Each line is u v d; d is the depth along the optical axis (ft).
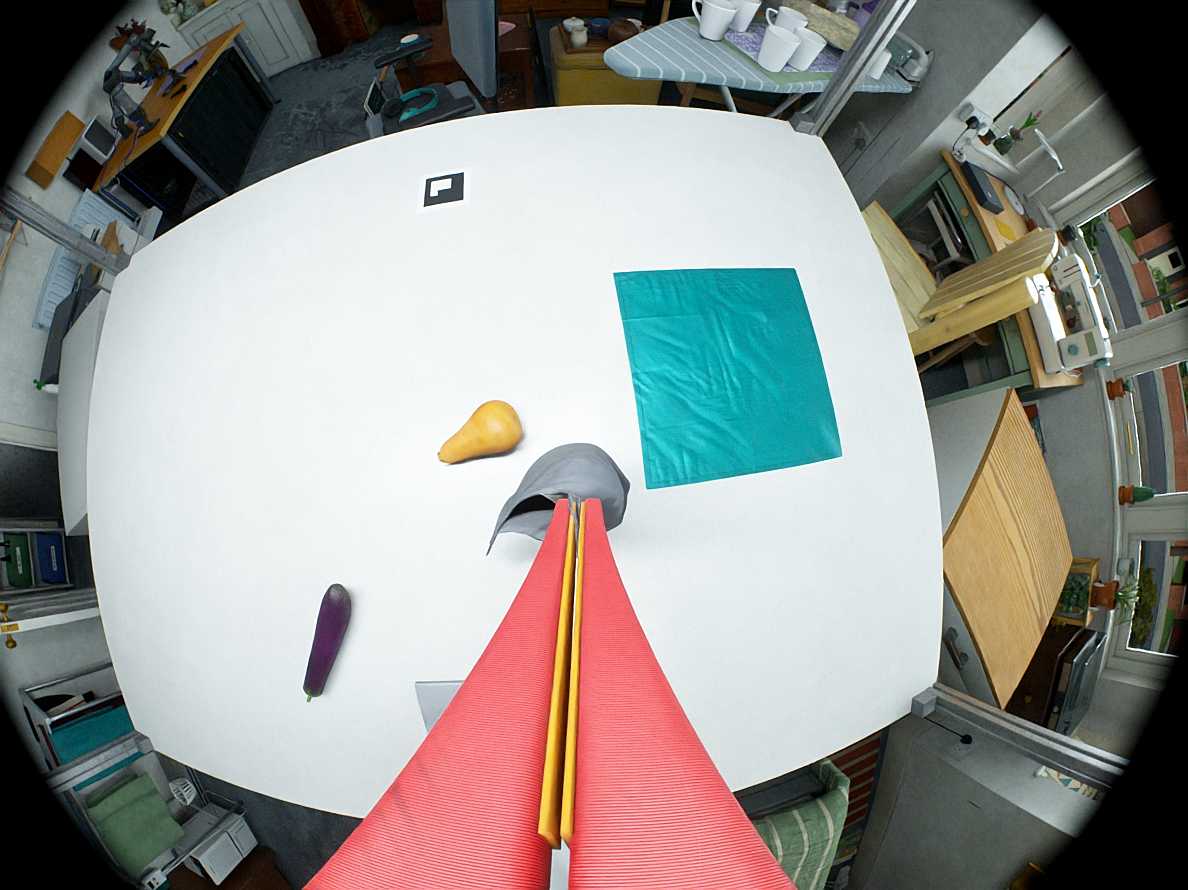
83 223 2.350
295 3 3.661
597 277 1.823
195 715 1.395
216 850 2.307
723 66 1.960
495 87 2.967
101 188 2.460
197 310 1.720
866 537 1.726
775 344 1.822
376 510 1.645
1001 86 1.473
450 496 1.669
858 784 4.028
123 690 1.325
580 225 1.858
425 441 1.693
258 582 1.562
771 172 1.983
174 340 1.689
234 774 1.358
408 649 1.573
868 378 1.834
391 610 1.592
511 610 0.201
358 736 1.490
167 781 2.857
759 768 1.551
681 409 1.757
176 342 1.689
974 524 2.010
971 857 1.530
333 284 1.768
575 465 0.711
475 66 2.754
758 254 1.889
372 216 1.827
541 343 1.769
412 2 5.125
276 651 1.521
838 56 2.151
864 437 1.791
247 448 1.643
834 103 1.716
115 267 1.640
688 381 1.775
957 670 2.335
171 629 1.467
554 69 4.191
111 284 2.707
